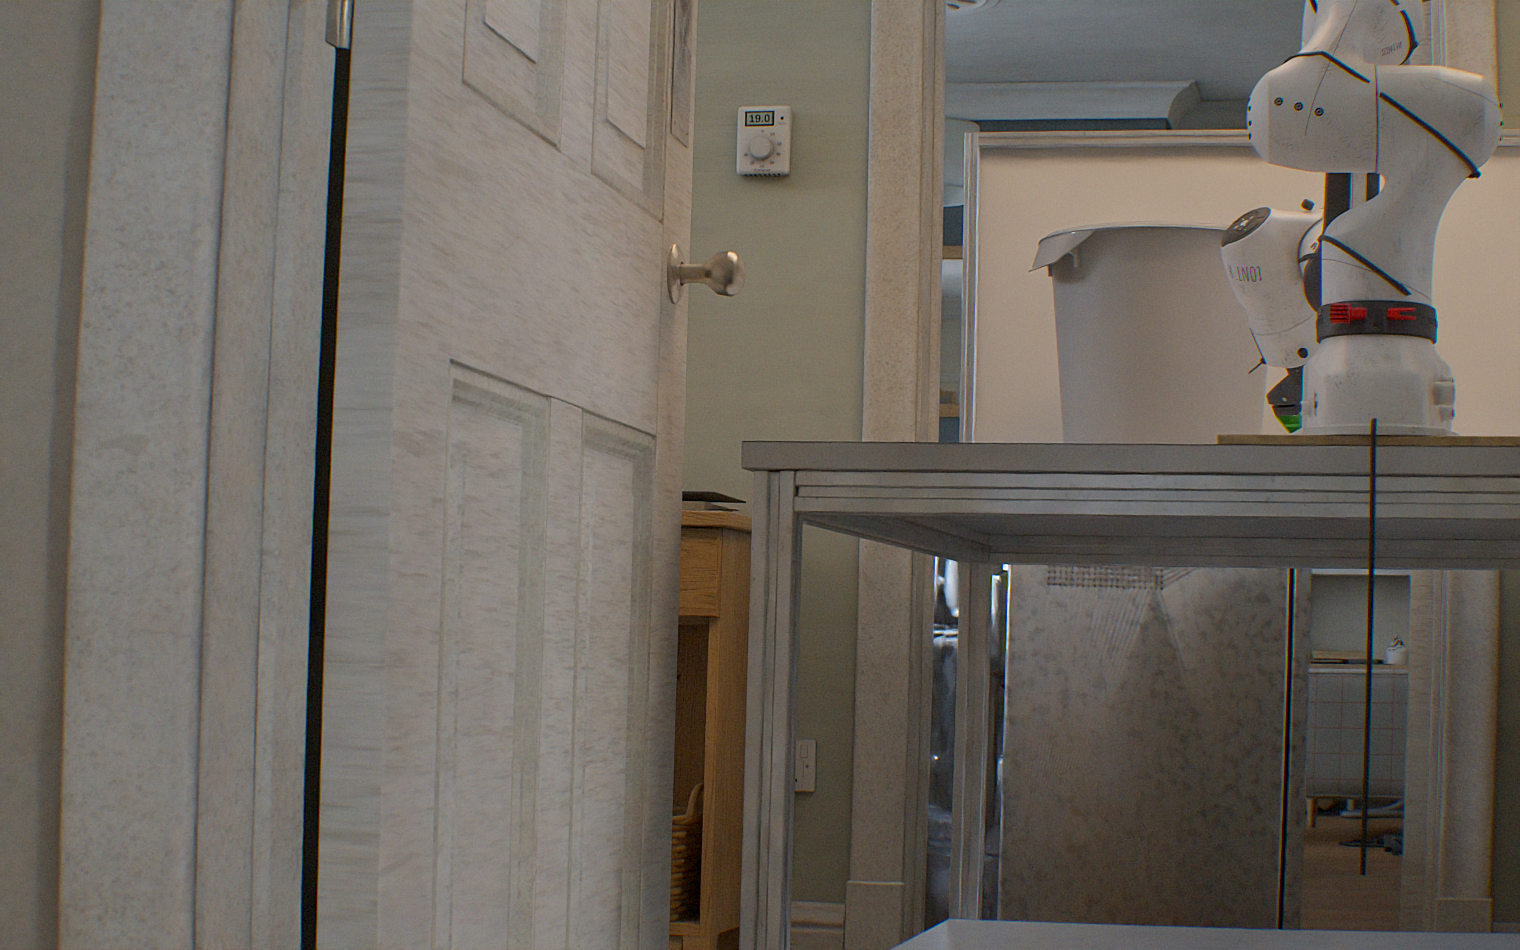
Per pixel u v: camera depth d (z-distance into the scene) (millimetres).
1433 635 4107
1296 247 3024
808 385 4334
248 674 1633
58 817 1598
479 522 1933
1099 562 3638
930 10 4362
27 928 1597
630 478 2399
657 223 2439
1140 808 4472
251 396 1636
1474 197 3596
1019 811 4381
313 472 1732
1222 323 3303
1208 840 4522
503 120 1963
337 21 1756
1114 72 10587
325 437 2123
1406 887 4168
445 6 1823
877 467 2504
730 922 4116
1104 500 2457
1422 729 4185
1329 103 2524
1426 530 3309
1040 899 4386
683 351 2546
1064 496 2475
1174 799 4500
